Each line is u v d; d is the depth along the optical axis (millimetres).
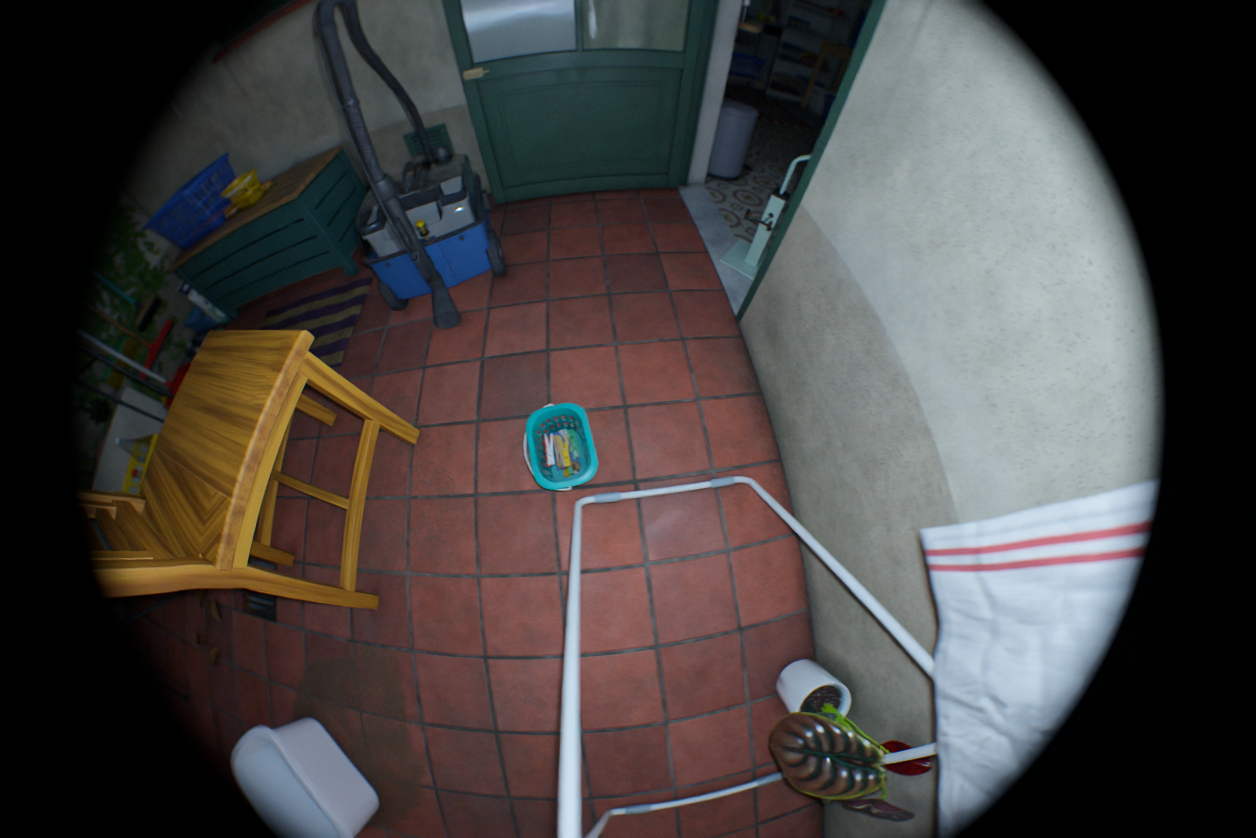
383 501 709
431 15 525
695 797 419
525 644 592
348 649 538
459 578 646
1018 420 201
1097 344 107
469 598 628
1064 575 81
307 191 716
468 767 444
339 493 708
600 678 565
